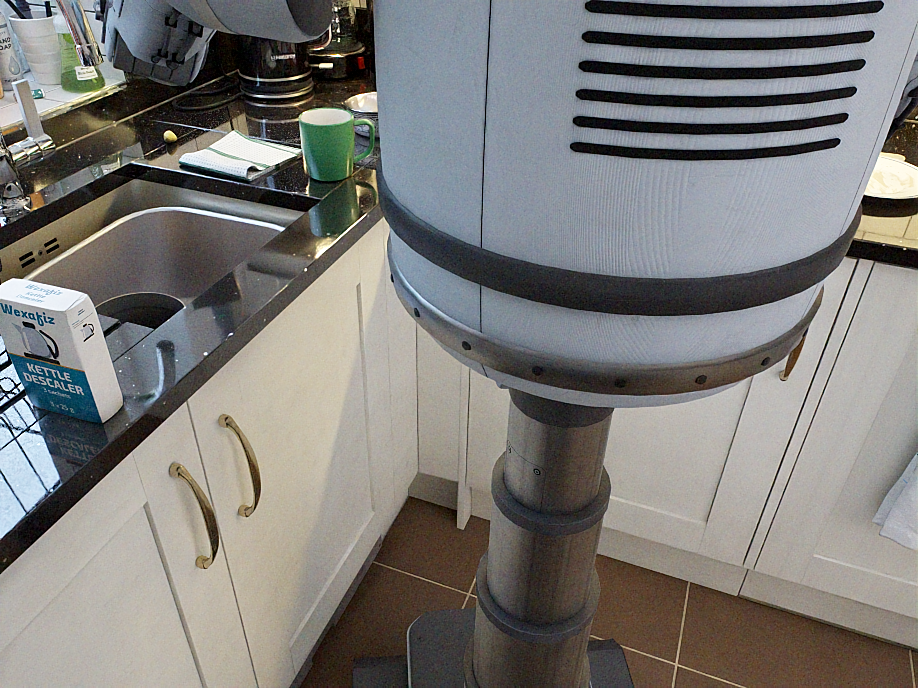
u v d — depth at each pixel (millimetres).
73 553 719
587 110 347
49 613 718
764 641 1556
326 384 1180
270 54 1471
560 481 695
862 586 1436
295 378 1078
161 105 1488
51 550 691
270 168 1228
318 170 1181
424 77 391
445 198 417
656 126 344
